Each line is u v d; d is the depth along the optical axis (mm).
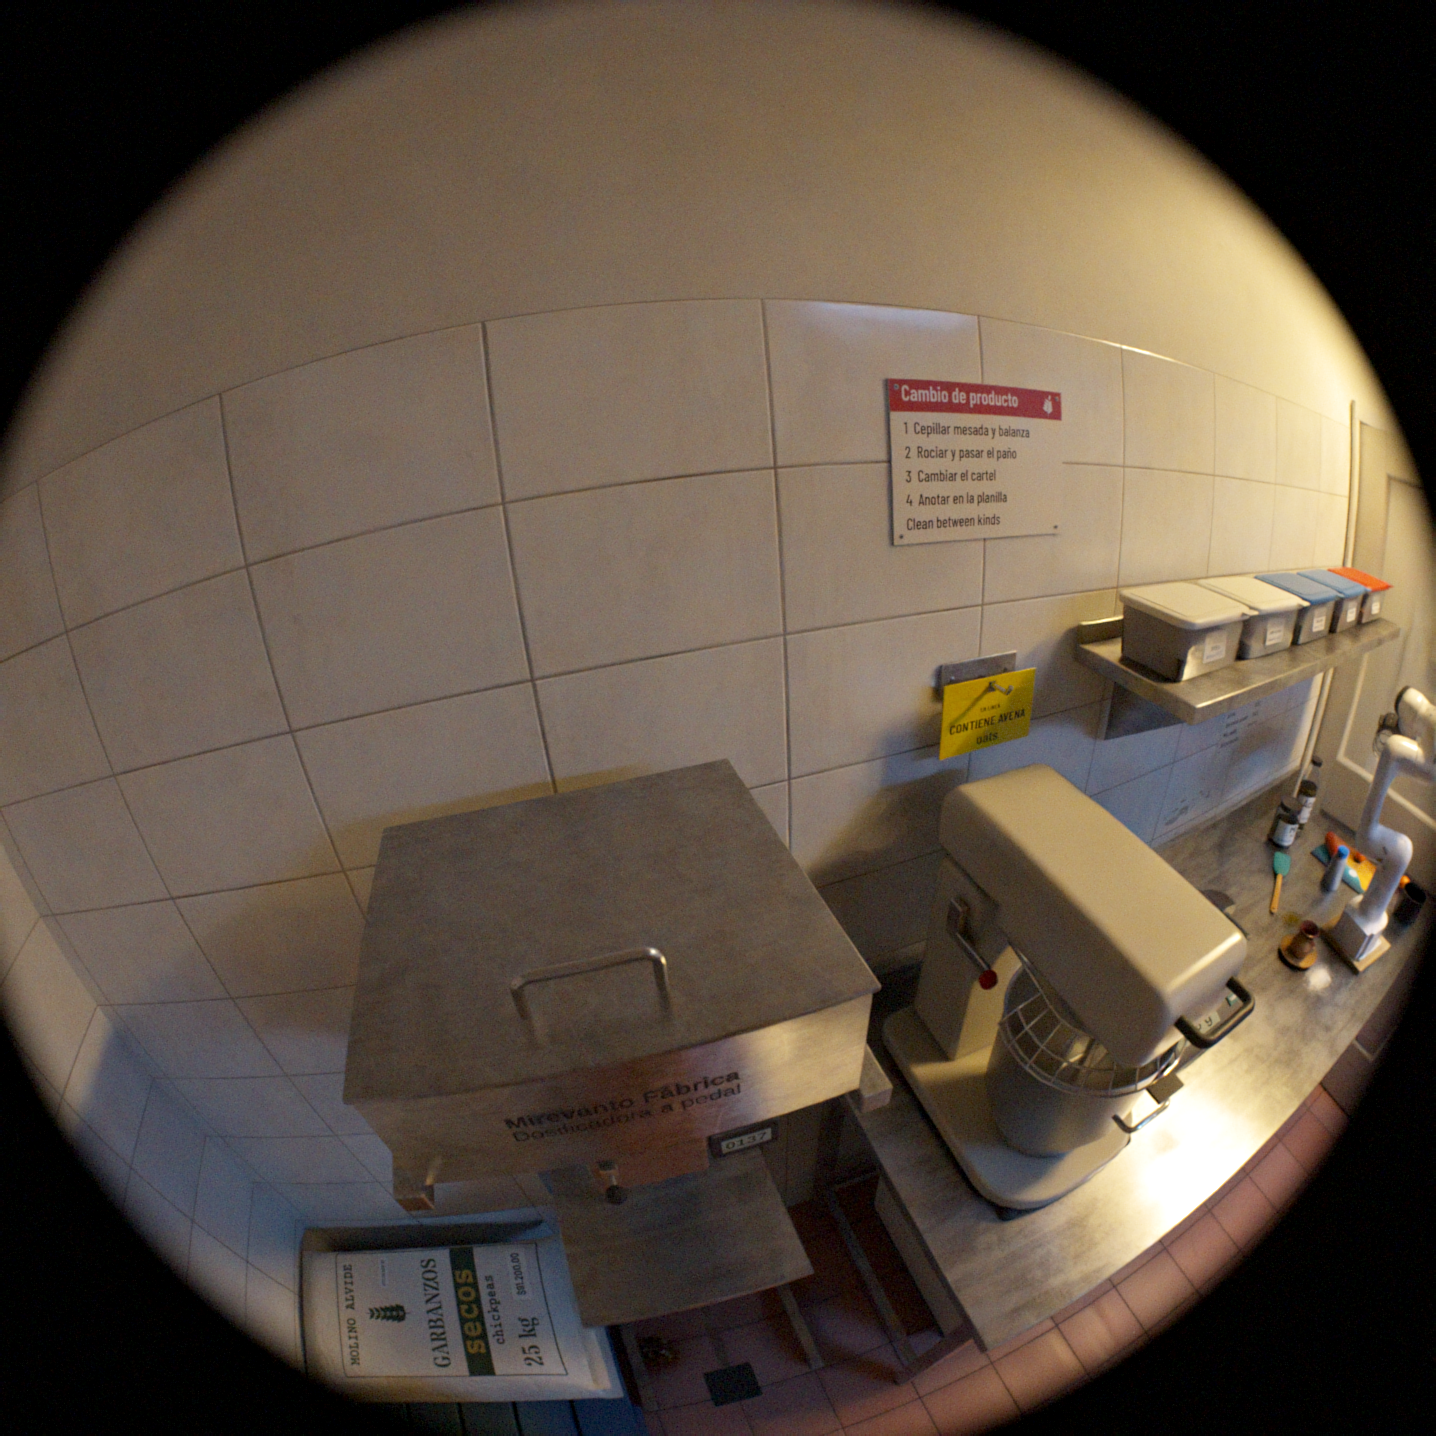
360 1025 423
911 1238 1148
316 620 651
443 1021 432
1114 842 712
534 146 503
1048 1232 674
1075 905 640
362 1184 1062
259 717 670
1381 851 839
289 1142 962
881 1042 1075
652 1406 942
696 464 703
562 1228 898
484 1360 811
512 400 621
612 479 686
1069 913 643
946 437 760
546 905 547
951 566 840
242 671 643
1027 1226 694
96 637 558
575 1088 409
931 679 903
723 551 752
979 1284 628
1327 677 1330
